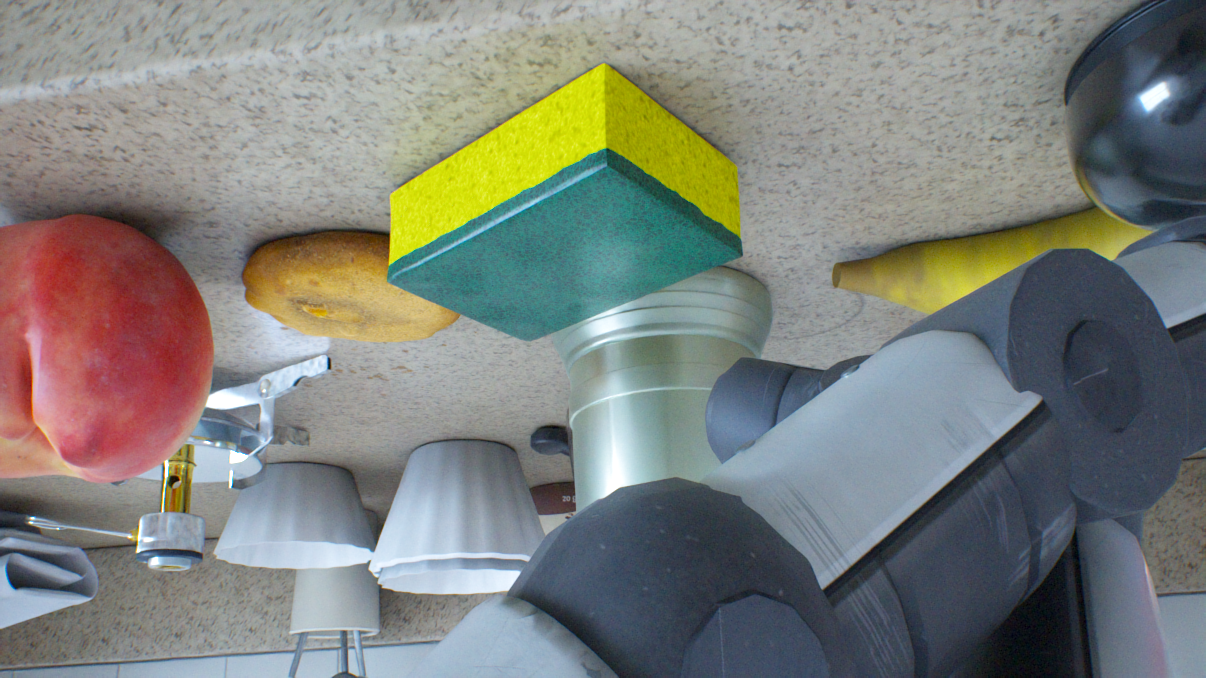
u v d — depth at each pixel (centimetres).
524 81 28.7
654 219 29.6
